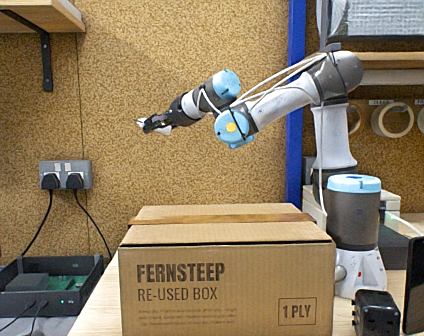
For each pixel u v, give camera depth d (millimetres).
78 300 853
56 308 855
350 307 601
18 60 1081
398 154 1159
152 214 631
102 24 1073
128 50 1086
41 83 1093
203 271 498
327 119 735
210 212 642
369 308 479
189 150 1137
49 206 1090
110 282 704
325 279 505
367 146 1152
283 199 1170
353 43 1102
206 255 495
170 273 497
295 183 1108
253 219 592
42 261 1062
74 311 857
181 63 1096
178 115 850
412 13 807
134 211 1161
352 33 810
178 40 1086
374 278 631
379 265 642
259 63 1103
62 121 1112
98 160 1133
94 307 611
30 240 1165
